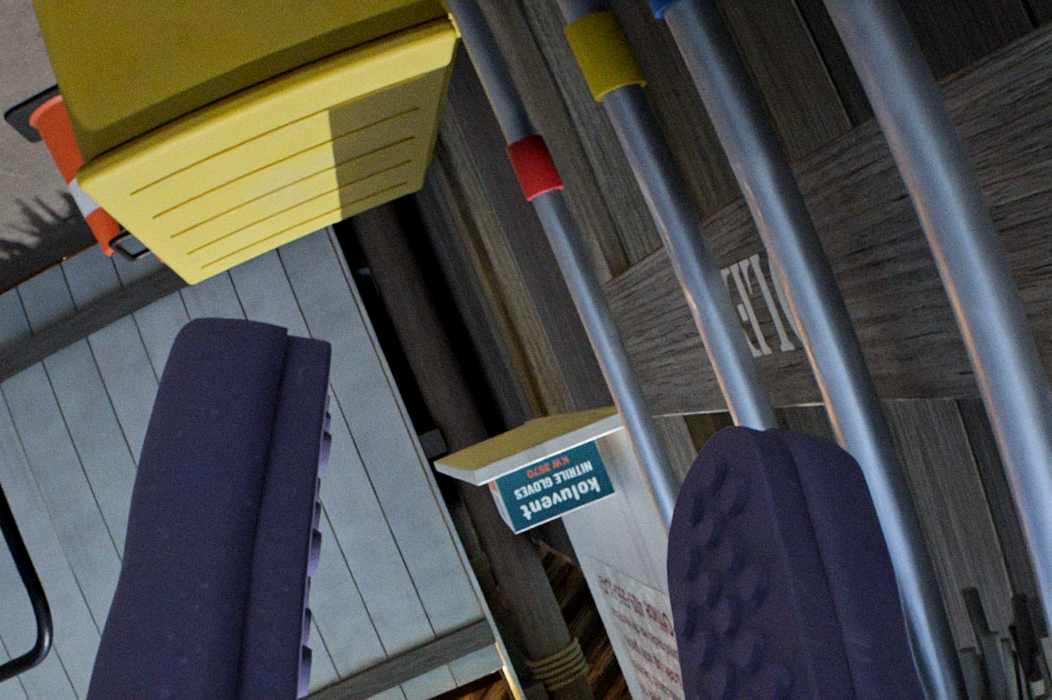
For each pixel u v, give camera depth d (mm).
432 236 3632
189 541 57
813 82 826
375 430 3754
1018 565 901
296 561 59
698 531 86
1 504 1567
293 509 61
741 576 78
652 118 549
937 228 316
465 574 3928
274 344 67
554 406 1781
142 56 959
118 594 56
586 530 1719
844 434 470
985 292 317
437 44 1018
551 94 850
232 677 53
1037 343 363
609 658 5552
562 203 814
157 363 3554
